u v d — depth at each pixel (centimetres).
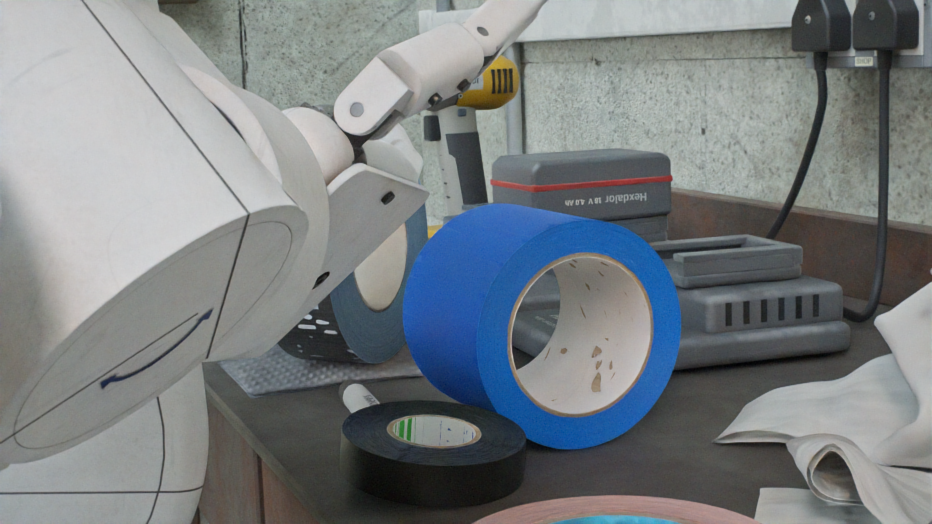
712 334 82.3
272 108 34.2
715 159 129.9
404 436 63.9
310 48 198.5
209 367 88.3
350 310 82.7
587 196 101.4
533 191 99.7
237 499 90.1
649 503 56.0
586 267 71.5
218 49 193.8
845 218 104.2
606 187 102.0
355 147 37.9
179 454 45.0
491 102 137.0
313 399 79.0
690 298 84.1
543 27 155.5
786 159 119.1
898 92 104.7
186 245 24.2
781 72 118.7
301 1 197.2
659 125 139.1
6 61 24.9
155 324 26.5
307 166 33.6
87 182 24.2
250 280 28.7
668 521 53.8
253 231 26.2
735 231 118.5
